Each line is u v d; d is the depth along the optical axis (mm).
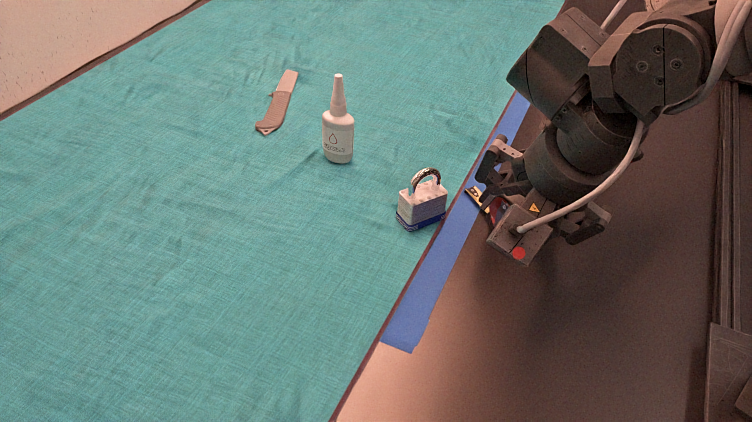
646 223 719
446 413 520
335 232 682
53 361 540
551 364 563
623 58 420
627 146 469
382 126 848
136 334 566
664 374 560
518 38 1081
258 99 887
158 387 525
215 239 665
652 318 610
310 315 592
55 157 762
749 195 769
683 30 391
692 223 723
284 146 802
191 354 552
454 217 712
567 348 578
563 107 477
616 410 530
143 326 573
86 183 727
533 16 1156
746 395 511
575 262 665
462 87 940
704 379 558
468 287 630
